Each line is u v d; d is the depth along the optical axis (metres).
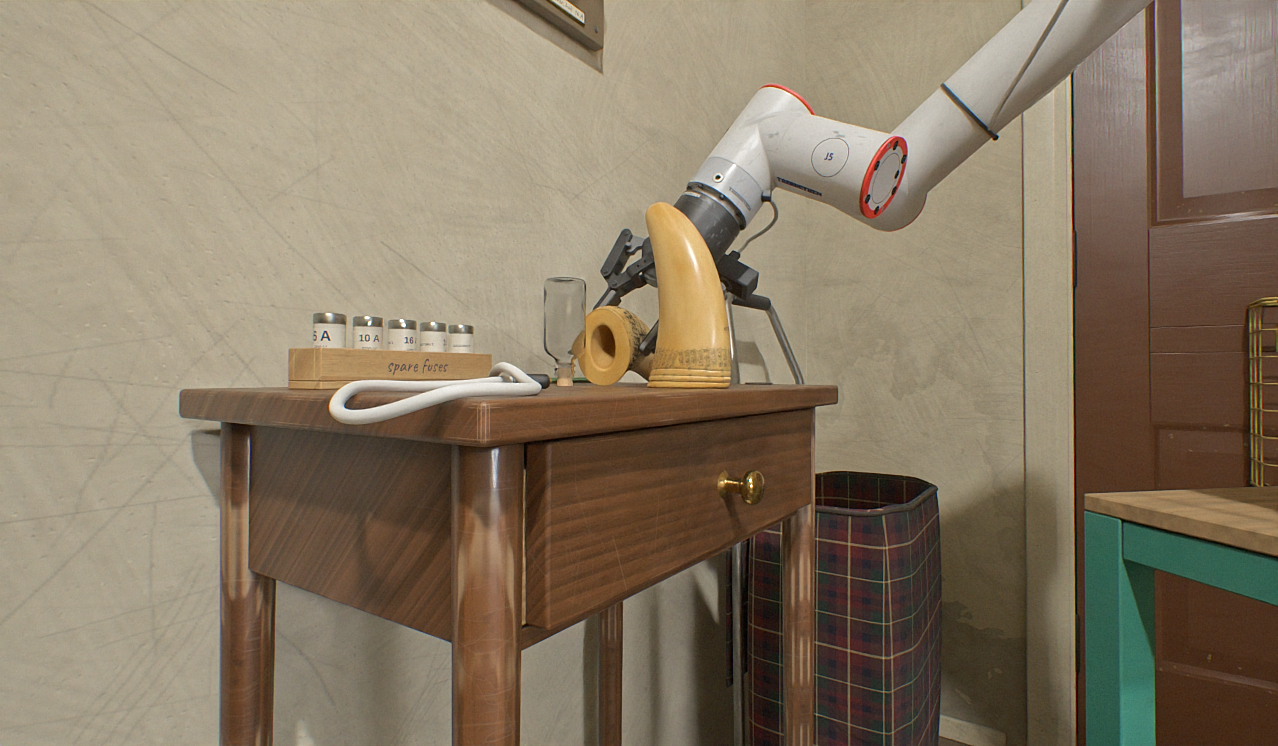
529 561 0.347
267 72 0.546
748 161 0.657
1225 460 1.192
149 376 0.475
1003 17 1.391
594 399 0.355
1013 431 1.369
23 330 0.418
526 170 0.802
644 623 1.014
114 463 0.457
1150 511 0.545
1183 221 1.234
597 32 0.886
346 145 0.604
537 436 0.317
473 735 0.316
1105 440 1.290
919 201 0.720
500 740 0.320
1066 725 1.298
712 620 1.202
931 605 1.025
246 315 0.531
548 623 0.340
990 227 1.399
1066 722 1.298
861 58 1.561
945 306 1.447
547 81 0.835
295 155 0.565
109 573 0.455
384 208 0.637
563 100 0.861
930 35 1.474
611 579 0.385
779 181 0.668
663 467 0.435
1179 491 0.622
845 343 1.573
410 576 0.358
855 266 1.562
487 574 0.318
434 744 0.682
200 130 0.504
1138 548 0.558
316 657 0.577
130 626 0.464
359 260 0.615
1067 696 1.298
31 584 0.421
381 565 0.374
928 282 1.468
